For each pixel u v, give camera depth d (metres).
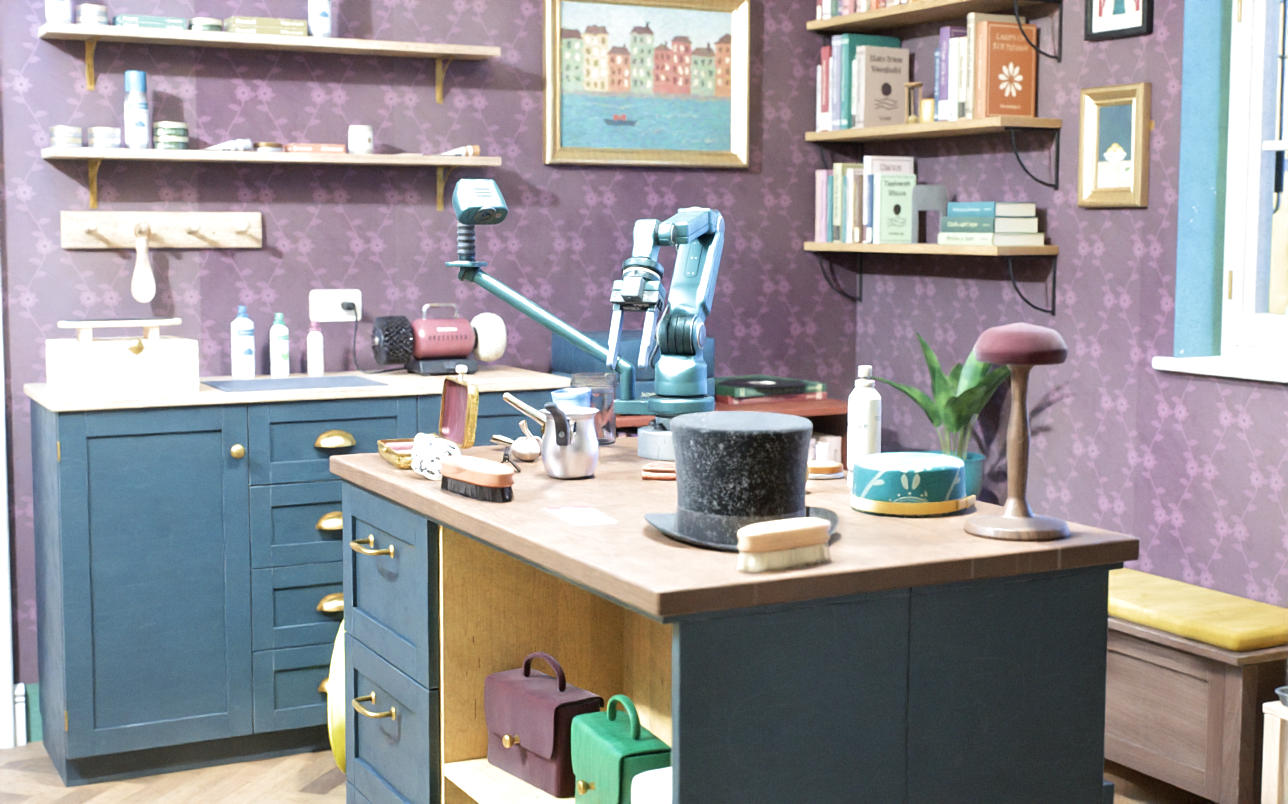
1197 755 3.586
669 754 2.200
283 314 4.456
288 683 4.085
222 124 4.342
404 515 2.604
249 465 3.990
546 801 2.382
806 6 5.125
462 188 2.916
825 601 1.950
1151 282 4.170
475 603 2.551
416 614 2.572
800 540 1.956
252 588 4.017
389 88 4.540
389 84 4.539
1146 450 4.207
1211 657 3.490
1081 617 2.137
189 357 3.954
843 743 1.981
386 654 2.707
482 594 2.555
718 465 2.079
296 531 4.064
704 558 2.007
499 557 2.564
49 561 3.971
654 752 2.261
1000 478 4.711
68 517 3.808
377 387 4.107
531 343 4.794
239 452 3.939
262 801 3.816
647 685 2.608
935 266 4.936
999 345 2.120
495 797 2.398
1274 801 3.384
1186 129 4.073
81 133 4.184
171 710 3.959
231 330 4.396
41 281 4.168
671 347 2.855
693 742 1.885
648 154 4.894
